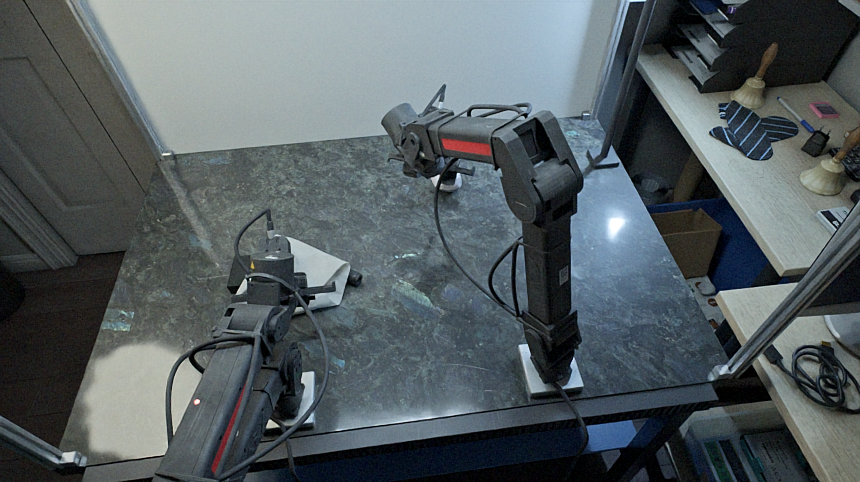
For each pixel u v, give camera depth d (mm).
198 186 1224
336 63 1170
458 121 760
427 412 860
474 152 714
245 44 1111
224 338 654
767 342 799
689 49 1520
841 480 762
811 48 1324
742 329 926
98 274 1958
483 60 1212
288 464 845
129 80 1139
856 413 826
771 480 1235
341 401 875
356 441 835
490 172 1238
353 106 1261
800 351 896
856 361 883
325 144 1317
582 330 955
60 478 1487
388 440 835
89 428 854
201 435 578
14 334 1797
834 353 893
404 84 1233
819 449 791
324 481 1248
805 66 1365
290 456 803
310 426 846
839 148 1214
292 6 1063
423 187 1208
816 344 905
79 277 1951
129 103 1164
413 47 1165
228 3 1043
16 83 1459
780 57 1333
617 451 1505
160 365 925
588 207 1157
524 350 913
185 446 569
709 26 1478
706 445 1310
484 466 1264
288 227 1134
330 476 1255
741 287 1711
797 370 874
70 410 1616
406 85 1236
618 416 882
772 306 956
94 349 948
